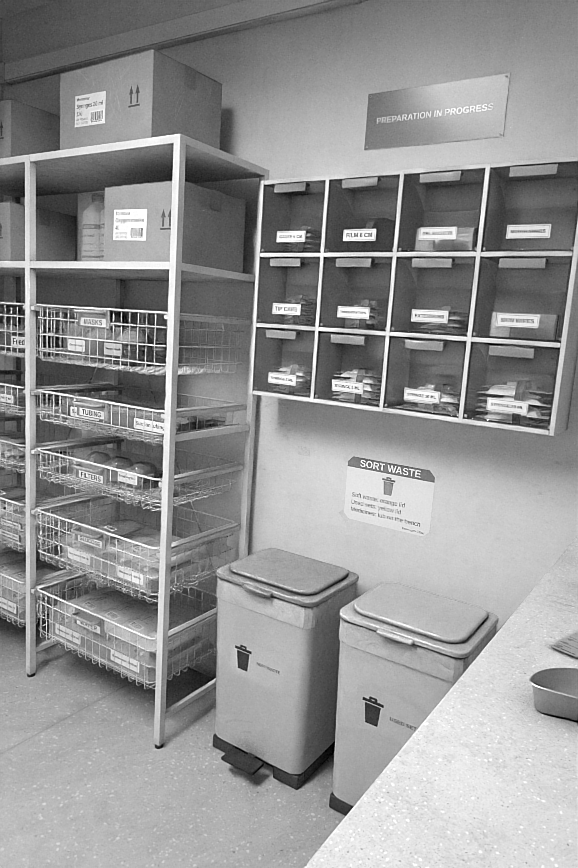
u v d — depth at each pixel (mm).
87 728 2162
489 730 778
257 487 2321
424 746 739
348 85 1972
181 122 1988
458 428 1893
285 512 2265
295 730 1907
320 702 1965
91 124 2043
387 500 2042
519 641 1015
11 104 2271
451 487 1923
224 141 2246
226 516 2415
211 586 2493
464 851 592
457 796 662
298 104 2072
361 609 1760
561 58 1646
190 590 2557
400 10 1860
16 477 3024
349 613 1764
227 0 2180
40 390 2234
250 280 2122
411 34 1850
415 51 1849
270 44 2106
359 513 2102
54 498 2468
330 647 1959
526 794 672
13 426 2995
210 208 1998
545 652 985
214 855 1682
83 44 2516
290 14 2026
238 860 1671
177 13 2300
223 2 2189
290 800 1896
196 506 2493
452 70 1798
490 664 937
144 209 1981
